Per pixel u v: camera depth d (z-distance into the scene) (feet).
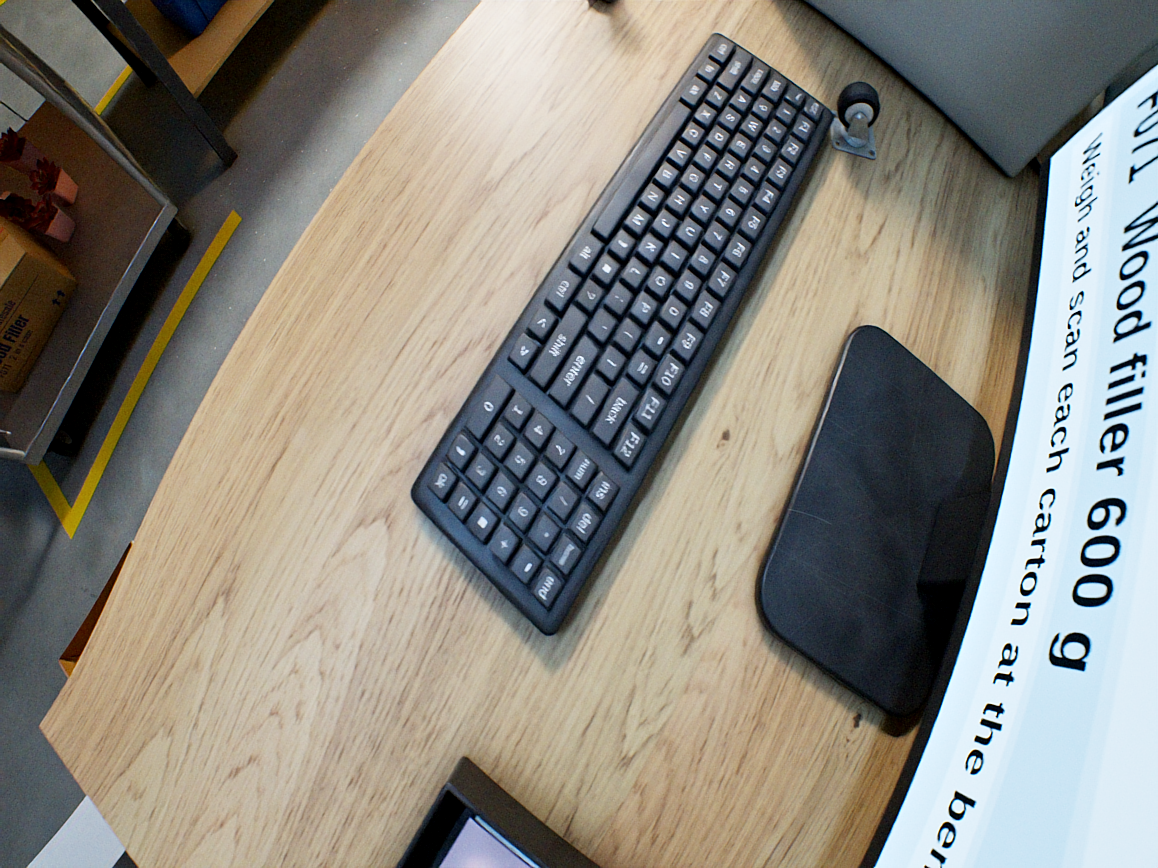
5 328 2.903
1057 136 1.467
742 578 1.155
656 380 1.166
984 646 0.666
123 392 3.694
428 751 1.068
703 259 1.232
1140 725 0.393
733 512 1.186
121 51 3.959
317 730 1.068
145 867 0.963
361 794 1.040
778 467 1.208
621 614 1.138
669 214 1.264
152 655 1.083
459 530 1.124
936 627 1.080
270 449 1.206
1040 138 1.210
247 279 3.906
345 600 1.135
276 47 4.451
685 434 1.224
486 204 1.347
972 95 1.301
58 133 3.672
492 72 1.442
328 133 4.199
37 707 3.104
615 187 1.310
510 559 1.105
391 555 1.159
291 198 4.063
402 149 1.385
